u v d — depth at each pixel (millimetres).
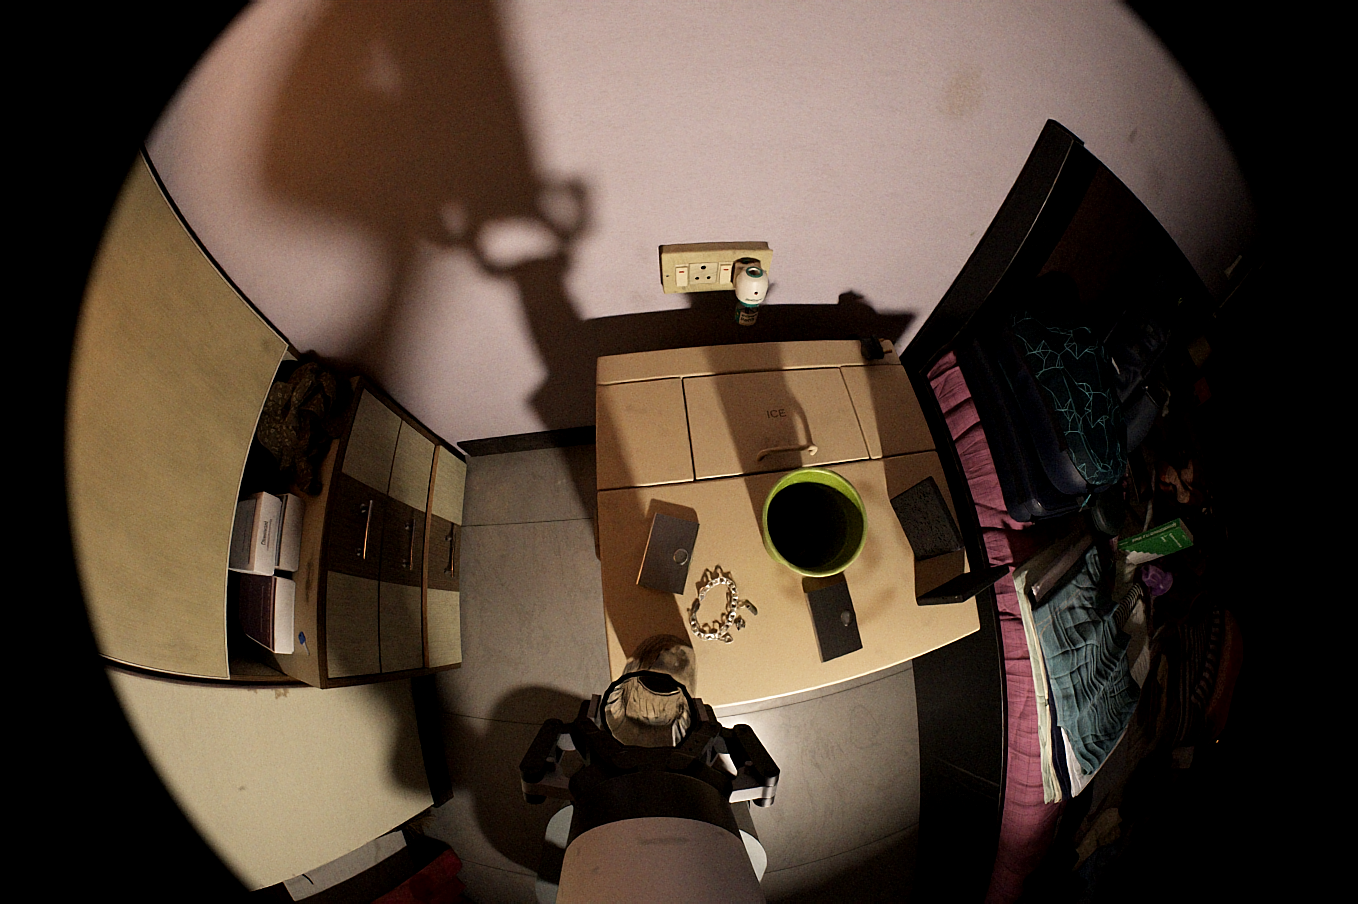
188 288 162
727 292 634
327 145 210
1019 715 416
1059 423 399
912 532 438
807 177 422
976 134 306
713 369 566
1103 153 219
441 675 808
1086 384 364
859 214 479
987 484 607
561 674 843
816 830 632
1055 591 408
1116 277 416
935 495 379
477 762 702
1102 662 307
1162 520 459
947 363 704
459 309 562
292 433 452
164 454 149
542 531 1008
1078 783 209
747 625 414
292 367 514
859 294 655
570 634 891
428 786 568
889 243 532
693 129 351
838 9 187
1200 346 500
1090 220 320
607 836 77
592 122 325
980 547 608
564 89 276
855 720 783
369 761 428
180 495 180
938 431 741
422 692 723
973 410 645
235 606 359
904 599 421
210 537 238
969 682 580
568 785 126
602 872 60
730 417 532
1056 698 318
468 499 1041
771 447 513
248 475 498
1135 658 322
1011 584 523
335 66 120
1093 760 203
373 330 541
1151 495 515
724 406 540
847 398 549
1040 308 449
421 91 216
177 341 162
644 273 572
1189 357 608
